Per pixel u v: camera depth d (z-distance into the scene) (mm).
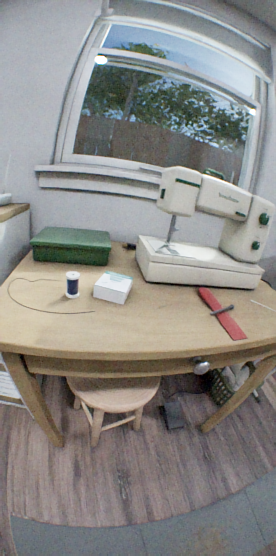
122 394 468
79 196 623
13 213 447
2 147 469
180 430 734
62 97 434
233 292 490
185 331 315
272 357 471
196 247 546
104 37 336
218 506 330
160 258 415
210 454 604
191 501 380
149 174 676
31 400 341
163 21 256
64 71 370
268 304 462
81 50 346
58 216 641
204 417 806
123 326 302
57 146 563
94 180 596
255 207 427
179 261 427
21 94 380
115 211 672
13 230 479
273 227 816
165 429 736
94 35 307
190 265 438
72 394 831
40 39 236
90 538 178
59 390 832
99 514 307
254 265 514
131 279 395
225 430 726
